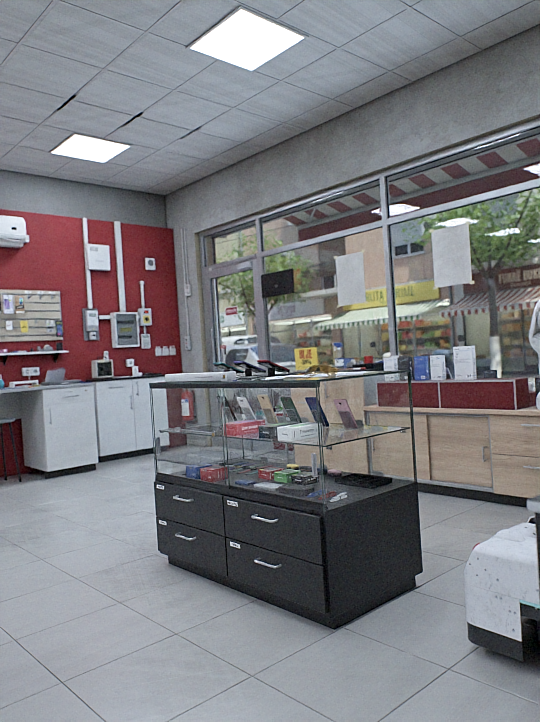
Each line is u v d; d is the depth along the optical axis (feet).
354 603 7.512
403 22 12.863
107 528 12.630
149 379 22.639
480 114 14.410
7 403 19.801
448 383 13.189
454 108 14.910
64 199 21.969
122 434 21.799
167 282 24.288
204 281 23.523
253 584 8.206
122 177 22.219
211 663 6.723
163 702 6.007
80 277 21.790
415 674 6.230
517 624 6.089
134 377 22.141
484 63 14.269
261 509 7.996
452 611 7.654
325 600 7.218
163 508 9.869
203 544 9.057
